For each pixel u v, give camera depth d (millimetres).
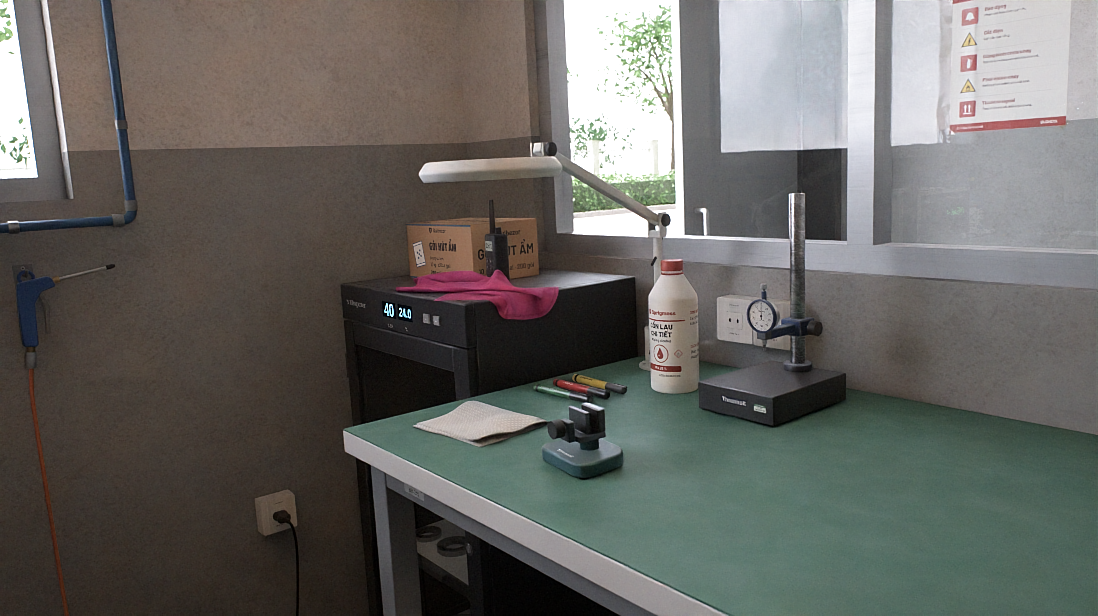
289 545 2127
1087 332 1184
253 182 1989
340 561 2222
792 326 1389
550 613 1752
